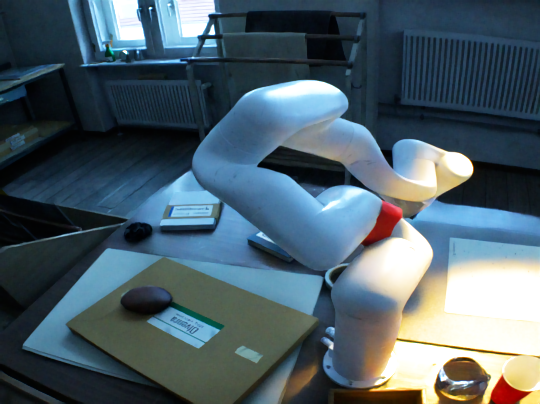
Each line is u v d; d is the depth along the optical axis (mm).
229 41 2492
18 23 3337
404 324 815
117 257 1054
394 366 724
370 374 688
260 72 2558
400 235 610
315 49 2496
